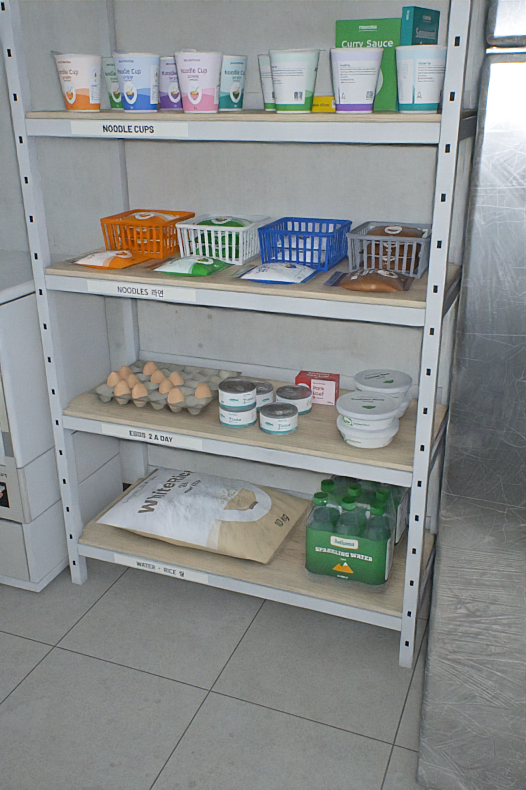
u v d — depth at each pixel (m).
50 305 1.692
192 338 2.029
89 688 1.635
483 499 1.106
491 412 1.054
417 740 1.500
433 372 1.413
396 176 1.684
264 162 1.782
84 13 1.812
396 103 1.435
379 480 1.539
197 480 1.998
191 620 1.839
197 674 1.670
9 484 1.802
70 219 2.033
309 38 1.647
